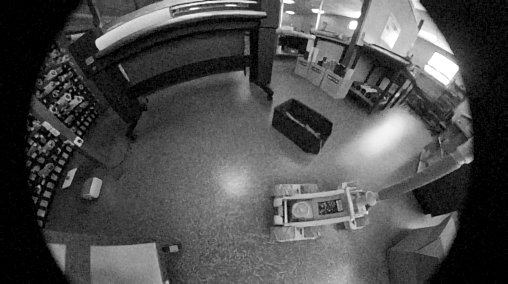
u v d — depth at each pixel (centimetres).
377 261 34.0
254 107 124.6
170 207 63.1
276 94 144.0
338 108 132.5
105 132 112.5
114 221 49.5
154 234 51.1
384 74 124.0
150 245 32.7
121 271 21.2
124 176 73.1
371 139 99.4
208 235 55.1
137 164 81.2
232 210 64.6
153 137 100.7
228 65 108.1
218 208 65.1
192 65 94.0
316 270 40.8
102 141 100.7
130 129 91.5
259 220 61.1
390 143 96.3
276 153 88.8
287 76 190.9
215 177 77.3
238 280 40.4
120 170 76.3
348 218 42.6
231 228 58.2
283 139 97.2
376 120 124.4
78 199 49.5
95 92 125.9
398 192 26.8
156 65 87.5
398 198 56.4
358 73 148.4
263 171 80.1
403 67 54.8
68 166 70.2
